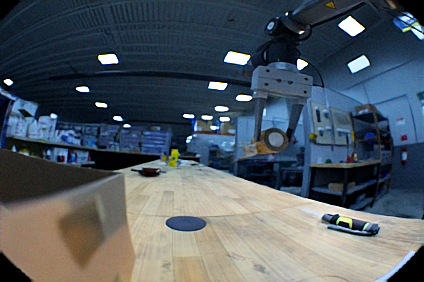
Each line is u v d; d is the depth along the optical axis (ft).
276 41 0.699
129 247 0.377
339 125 6.099
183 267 0.404
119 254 0.267
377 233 0.319
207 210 1.265
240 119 14.377
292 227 0.796
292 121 0.865
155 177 3.024
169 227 0.839
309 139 5.550
